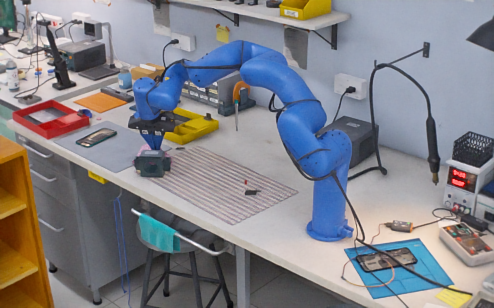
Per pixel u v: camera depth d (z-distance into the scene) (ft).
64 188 8.971
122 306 9.780
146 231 7.707
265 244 6.584
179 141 8.596
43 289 8.693
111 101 9.923
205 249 7.098
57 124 8.976
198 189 7.560
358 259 6.281
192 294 10.049
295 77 6.328
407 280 5.994
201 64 6.740
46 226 9.737
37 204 9.707
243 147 8.521
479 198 6.792
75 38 12.416
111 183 9.283
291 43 9.017
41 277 8.610
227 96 9.697
